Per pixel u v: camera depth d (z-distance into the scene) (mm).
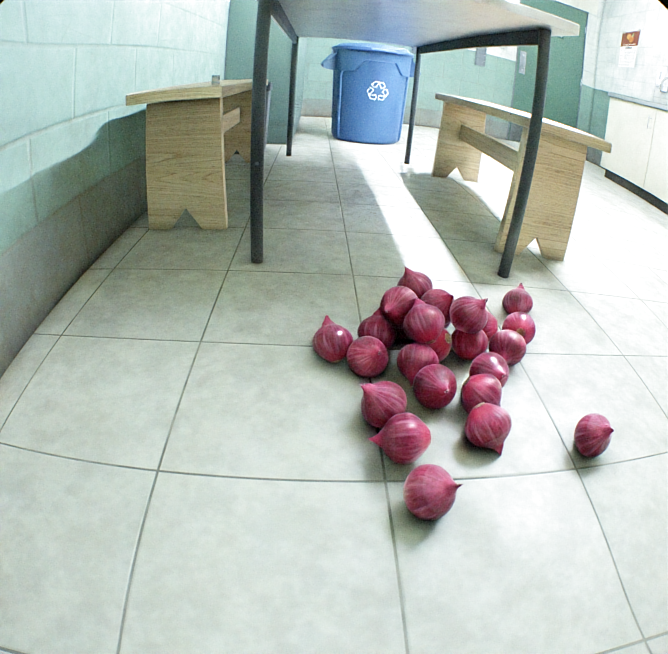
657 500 504
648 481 540
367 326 769
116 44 895
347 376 740
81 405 624
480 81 3997
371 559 459
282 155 2295
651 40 2703
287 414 654
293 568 444
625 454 596
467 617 390
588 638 339
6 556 372
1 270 636
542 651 336
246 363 751
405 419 560
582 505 517
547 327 923
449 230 1408
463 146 2013
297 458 584
